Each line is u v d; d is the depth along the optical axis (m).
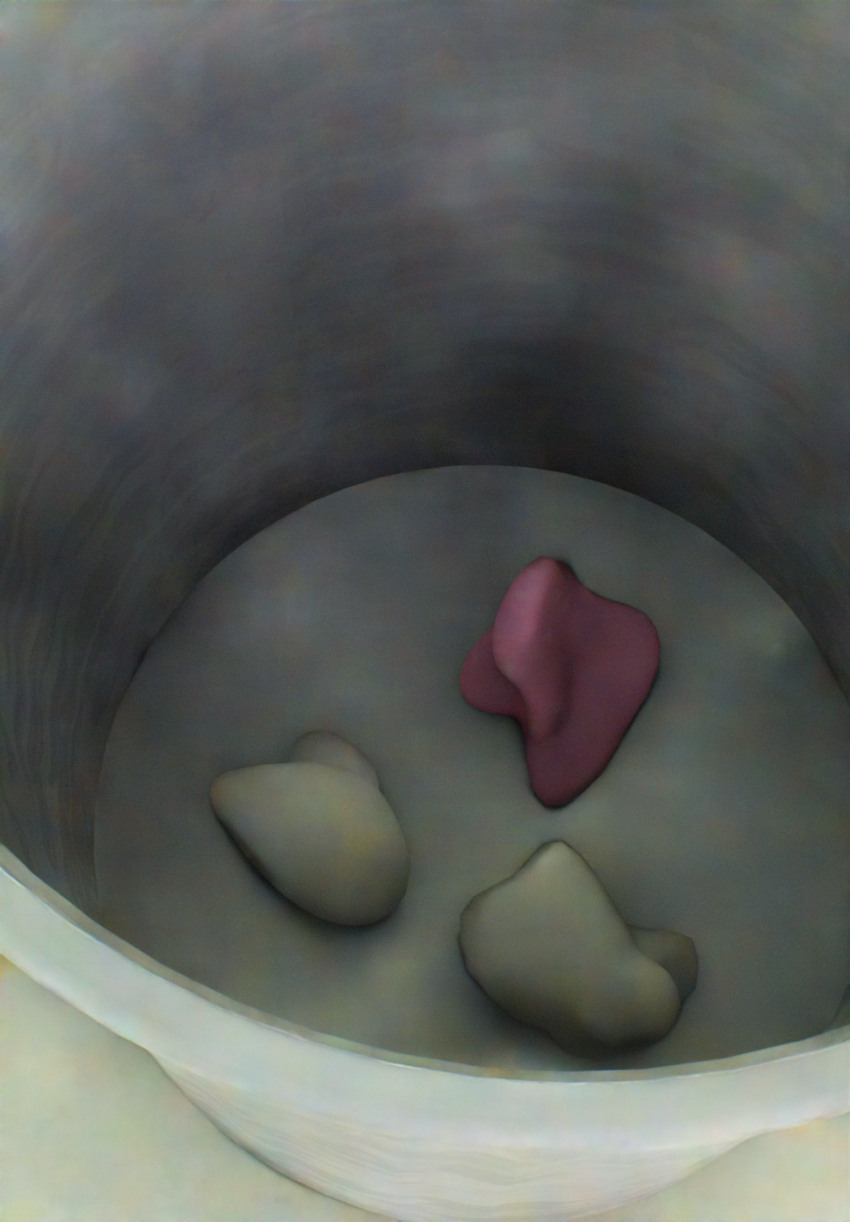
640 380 0.621
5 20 0.427
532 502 0.675
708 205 0.545
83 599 0.598
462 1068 0.348
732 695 0.662
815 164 0.515
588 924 0.609
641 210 0.556
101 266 0.512
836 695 0.663
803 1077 0.340
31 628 0.560
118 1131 0.635
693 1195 0.633
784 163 0.522
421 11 0.495
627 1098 0.339
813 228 0.532
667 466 0.654
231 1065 0.340
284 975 0.641
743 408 0.610
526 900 0.610
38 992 0.644
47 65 0.448
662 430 0.640
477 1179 0.495
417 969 0.642
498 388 0.639
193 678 0.661
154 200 0.511
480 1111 0.339
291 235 0.552
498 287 0.595
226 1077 0.341
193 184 0.514
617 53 0.507
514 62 0.513
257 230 0.545
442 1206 0.574
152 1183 0.631
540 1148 0.341
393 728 0.658
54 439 0.538
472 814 0.653
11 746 0.538
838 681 0.663
